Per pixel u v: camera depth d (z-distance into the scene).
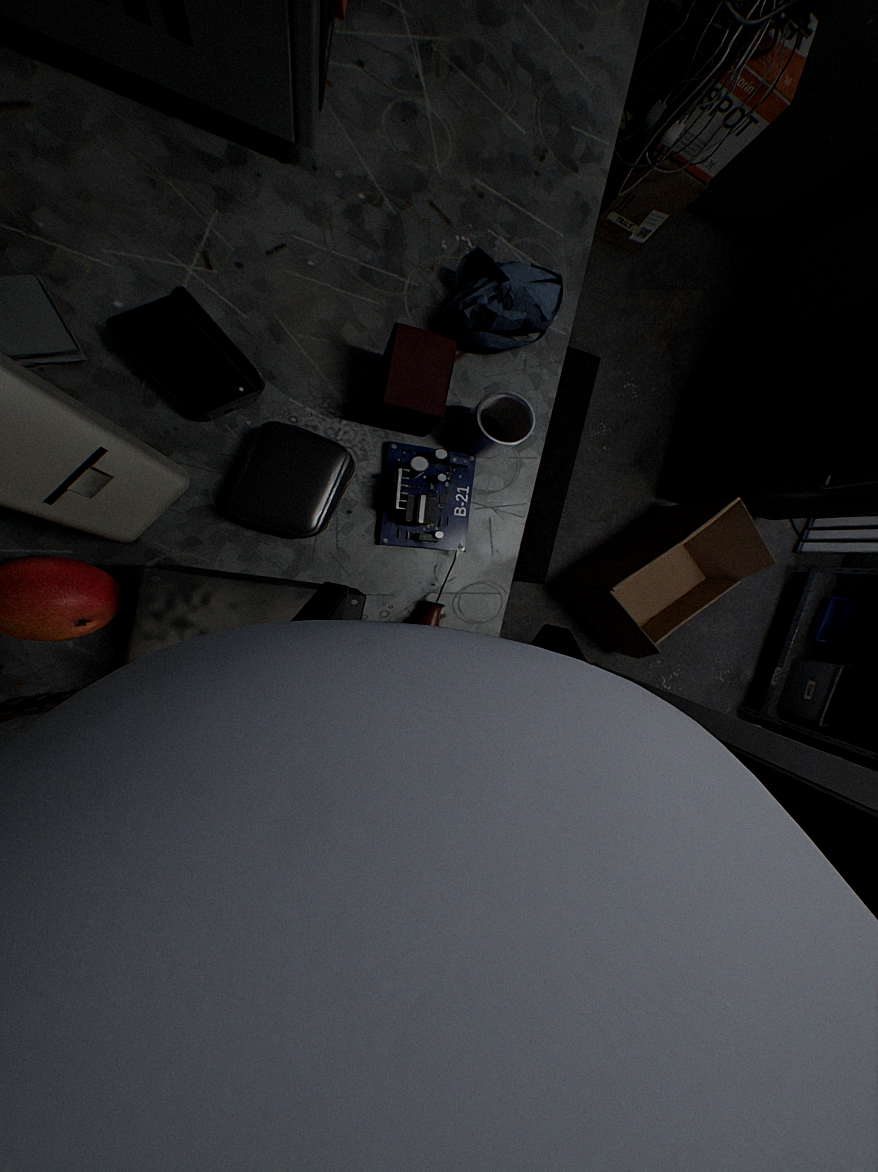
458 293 0.325
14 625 0.227
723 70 0.785
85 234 0.252
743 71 0.783
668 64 0.776
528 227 0.333
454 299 0.305
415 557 0.364
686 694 1.734
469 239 0.321
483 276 0.310
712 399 1.279
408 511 0.325
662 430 1.401
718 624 1.701
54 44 0.231
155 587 0.249
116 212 0.254
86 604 0.243
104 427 0.209
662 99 0.822
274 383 0.301
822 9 0.803
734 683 1.817
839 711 1.744
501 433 0.364
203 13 0.200
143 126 0.249
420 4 0.279
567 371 1.241
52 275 0.251
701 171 0.971
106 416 0.274
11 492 0.197
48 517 0.213
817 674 1.630
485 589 0.393
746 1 0.696
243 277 0.281
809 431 1.006
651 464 1.417
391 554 0.357
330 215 0.289
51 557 0.252
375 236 0.300
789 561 1.753
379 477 0.339
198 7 0.198
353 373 0.316
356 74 0.276
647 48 0.757
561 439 1.284
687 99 0.811
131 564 0.297
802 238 1.302
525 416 0.325
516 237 0.331
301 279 0.292
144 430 0.282
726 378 1.244
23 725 0.298
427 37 0.284
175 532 0.302
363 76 0.277
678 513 1.311
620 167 0.976
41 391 0.185
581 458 1.326
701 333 1.364
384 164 0.292
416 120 0.292
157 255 0.264
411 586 0.369
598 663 1.542
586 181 0.339
